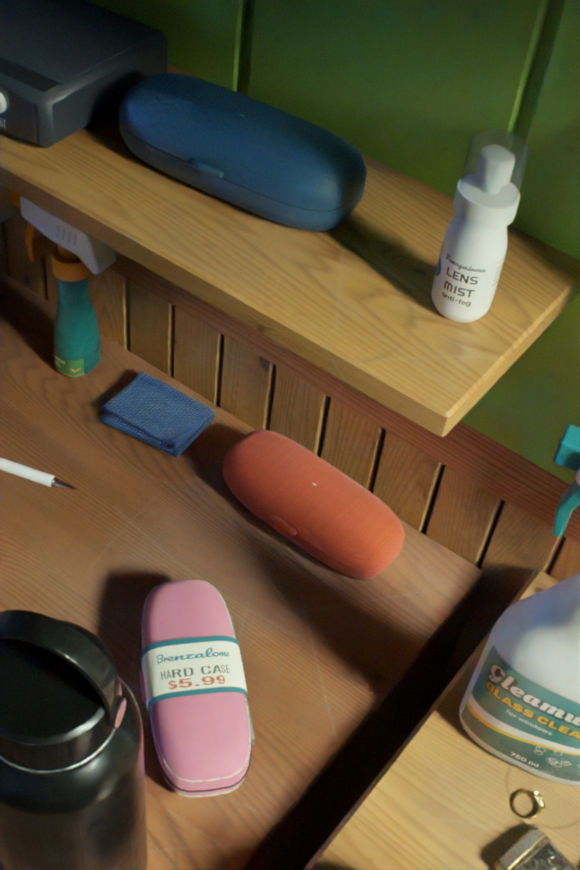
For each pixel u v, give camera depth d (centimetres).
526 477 77.5
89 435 91.3
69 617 79.1
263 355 87.8
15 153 65.2
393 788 68.3
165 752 68.6
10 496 86.0
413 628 81.6
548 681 62.4
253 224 62.4
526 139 62.4
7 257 103.8
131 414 91.8
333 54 66.4
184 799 70.5
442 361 56.1
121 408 92.1
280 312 57.4
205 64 73.3
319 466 85.6
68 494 86.8
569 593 59.7
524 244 63.9
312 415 88.4
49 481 86.5
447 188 67.1
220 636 74.1
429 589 84.1
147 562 83.2
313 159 59.8
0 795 50.5
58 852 54.2
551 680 62.2
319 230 61.7
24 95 62.8
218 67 72.7
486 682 66.3
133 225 61.3
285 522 83.7
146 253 60.7
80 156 65.6
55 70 64.0
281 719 75.3
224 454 91.4
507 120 61.6
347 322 57.4
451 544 87.0
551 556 80.8
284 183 59.6
